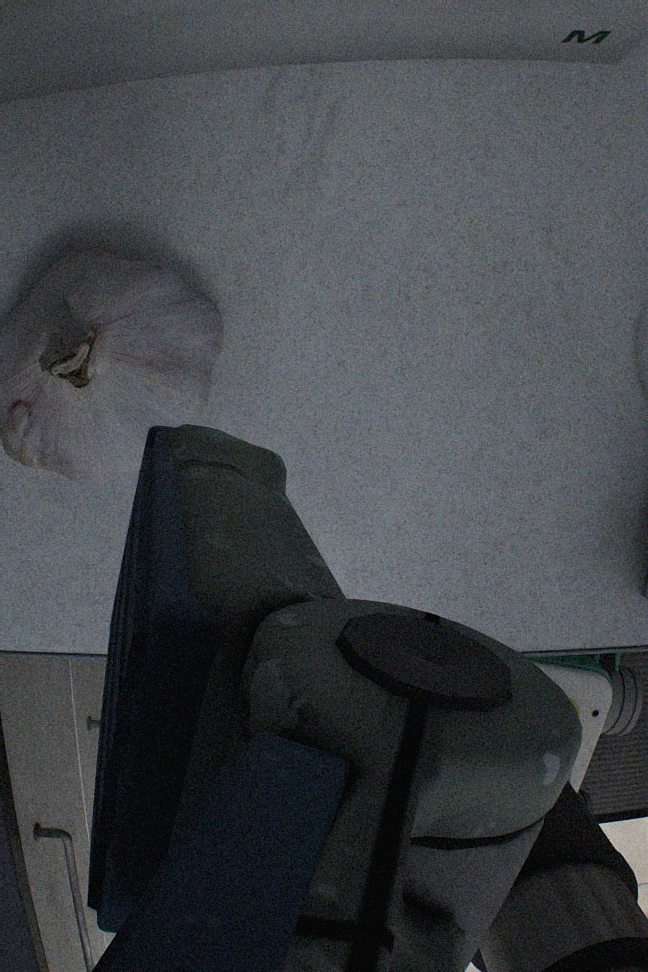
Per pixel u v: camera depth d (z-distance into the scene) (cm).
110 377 15.7
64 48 15.9
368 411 20.5
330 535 21.1
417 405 20.6
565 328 20.4
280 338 20.1
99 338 15.6
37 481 20.4
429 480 20.9
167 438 6.6
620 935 45.8
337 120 19.1
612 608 21.9
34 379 15.6
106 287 15.8
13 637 21.1
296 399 20.4
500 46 18.0
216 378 20.2
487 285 20.1
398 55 18.6
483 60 19.0
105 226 19.3
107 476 17.1
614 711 85.0
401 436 20.7
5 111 18.5
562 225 19.9
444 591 21.5
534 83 19.2
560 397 20.7
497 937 52.4
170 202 19.3
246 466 6.1
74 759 82.3
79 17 13.8
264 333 20.0
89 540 20.7
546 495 21.2
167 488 5.1
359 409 20.5
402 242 19.8
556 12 15.7
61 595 20.9
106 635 21.2
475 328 20.3
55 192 19.0
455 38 17.5
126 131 18.9
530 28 16.7
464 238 19.9
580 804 64.7
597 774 125.2
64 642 21.2
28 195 19.0
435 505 21.1
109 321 15.6
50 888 68.7
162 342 16.1
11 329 16.0
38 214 19.1
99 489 20.5
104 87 18.6
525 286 20.2
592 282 20.2
